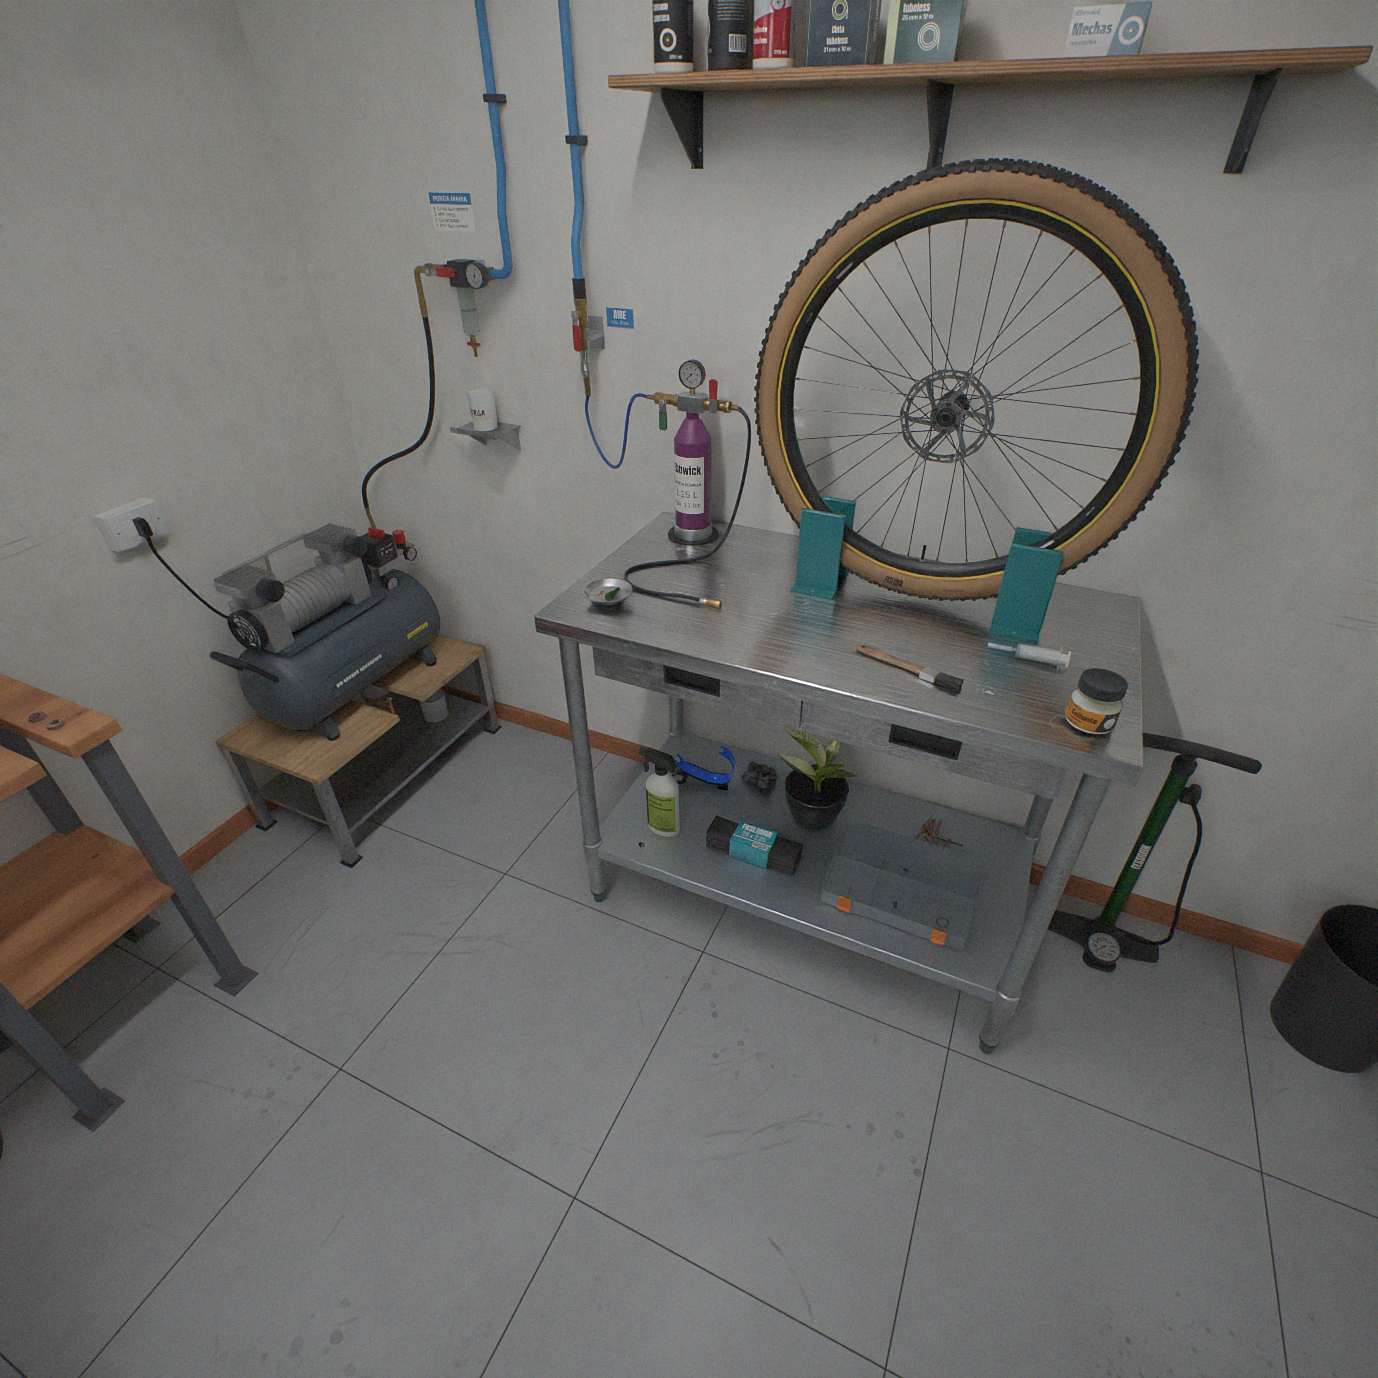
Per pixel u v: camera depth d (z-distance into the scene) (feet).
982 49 4.045
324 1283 4.499
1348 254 3.879
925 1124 5.211
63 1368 4.191
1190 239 4.103
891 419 5.260
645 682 5.161
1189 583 5.024
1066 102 4.018
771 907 5.806
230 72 5.713
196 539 6.342
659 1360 4.208
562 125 5.133
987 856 6.210
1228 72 3.525
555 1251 4.624
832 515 4.910
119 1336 4.303
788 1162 5.021
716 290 5.289
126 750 6.239
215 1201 4.850
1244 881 6.022
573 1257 4.598
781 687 4.440
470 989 6.055
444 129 5.484
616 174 5.156
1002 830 6.442
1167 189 4.035
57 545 5.436
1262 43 3.618
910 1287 4.471
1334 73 3.574
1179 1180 4.924
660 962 6.247
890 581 5.044
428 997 6.000
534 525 7.133
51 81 4.789
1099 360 4.570
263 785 7.559
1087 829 4.200
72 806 5.961
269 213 6.236
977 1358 4.209
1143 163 4.020
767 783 6.748
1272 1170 4.969
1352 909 5.496
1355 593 4.660
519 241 5.700
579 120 5.071
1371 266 3.868
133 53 5.140
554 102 5.076
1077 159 4.122
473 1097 5.371
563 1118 5.253
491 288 6.005
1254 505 4.635
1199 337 4.312
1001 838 6.369
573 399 6.232
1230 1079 5.450
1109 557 5.146
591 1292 4.458
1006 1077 5.469
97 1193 4.890
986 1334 4.293
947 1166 4.997
